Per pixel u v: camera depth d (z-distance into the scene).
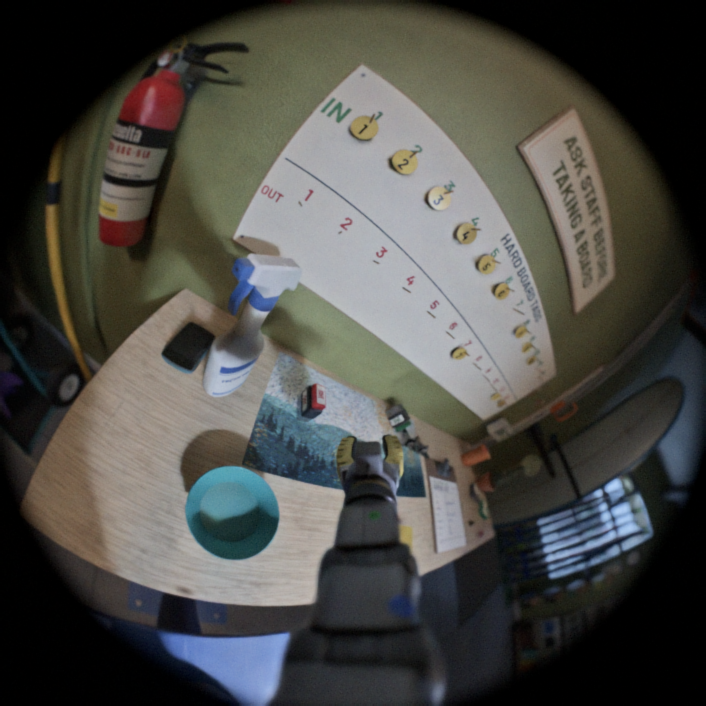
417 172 0.228
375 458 0.151
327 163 0.223
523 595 1.215
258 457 0.293
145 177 0.149
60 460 0.072
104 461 0.123
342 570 0.068
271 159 0.219
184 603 0.191
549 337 0.438
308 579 0.202
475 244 0.301
